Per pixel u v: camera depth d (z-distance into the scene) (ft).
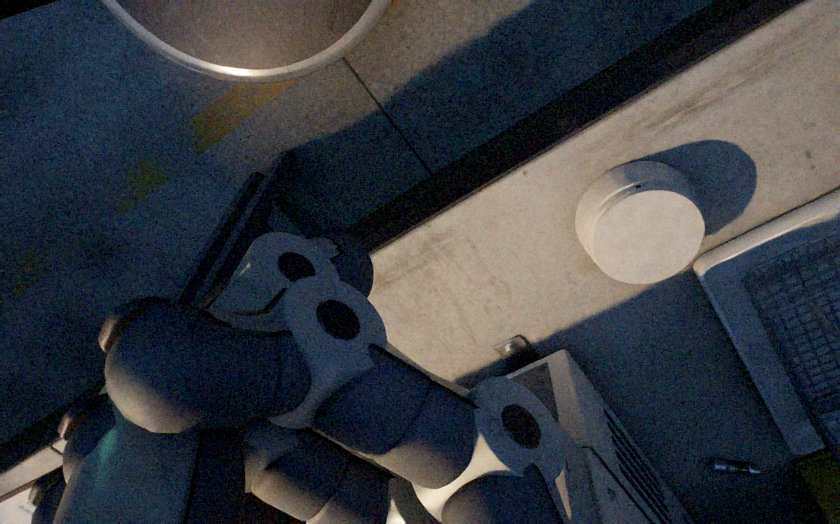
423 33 4.201
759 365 1.902
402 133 4.630
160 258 5.398
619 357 1.925
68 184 5.005
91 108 4.615
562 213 1.638
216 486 0.338
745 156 1.521
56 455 2.343
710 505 2.345
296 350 0.326
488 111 4.502
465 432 0.359
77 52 4.373
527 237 1.686
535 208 1.633
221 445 0.356
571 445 1.423
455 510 0.358
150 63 4.398
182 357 0.284
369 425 0.347
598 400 1.849
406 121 4.574
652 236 1.517
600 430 1.686
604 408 1.868
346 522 0.410
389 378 0.349
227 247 3.590
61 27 4.276
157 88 4.504
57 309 5.797
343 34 3.394
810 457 2.142
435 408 0.355
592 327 1.859
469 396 0.382
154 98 4.550
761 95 1.431
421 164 4.771
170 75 4.444
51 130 4.733
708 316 1.816
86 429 0.344
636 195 1.454
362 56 4.310
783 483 2.250
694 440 2.134
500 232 1.681
